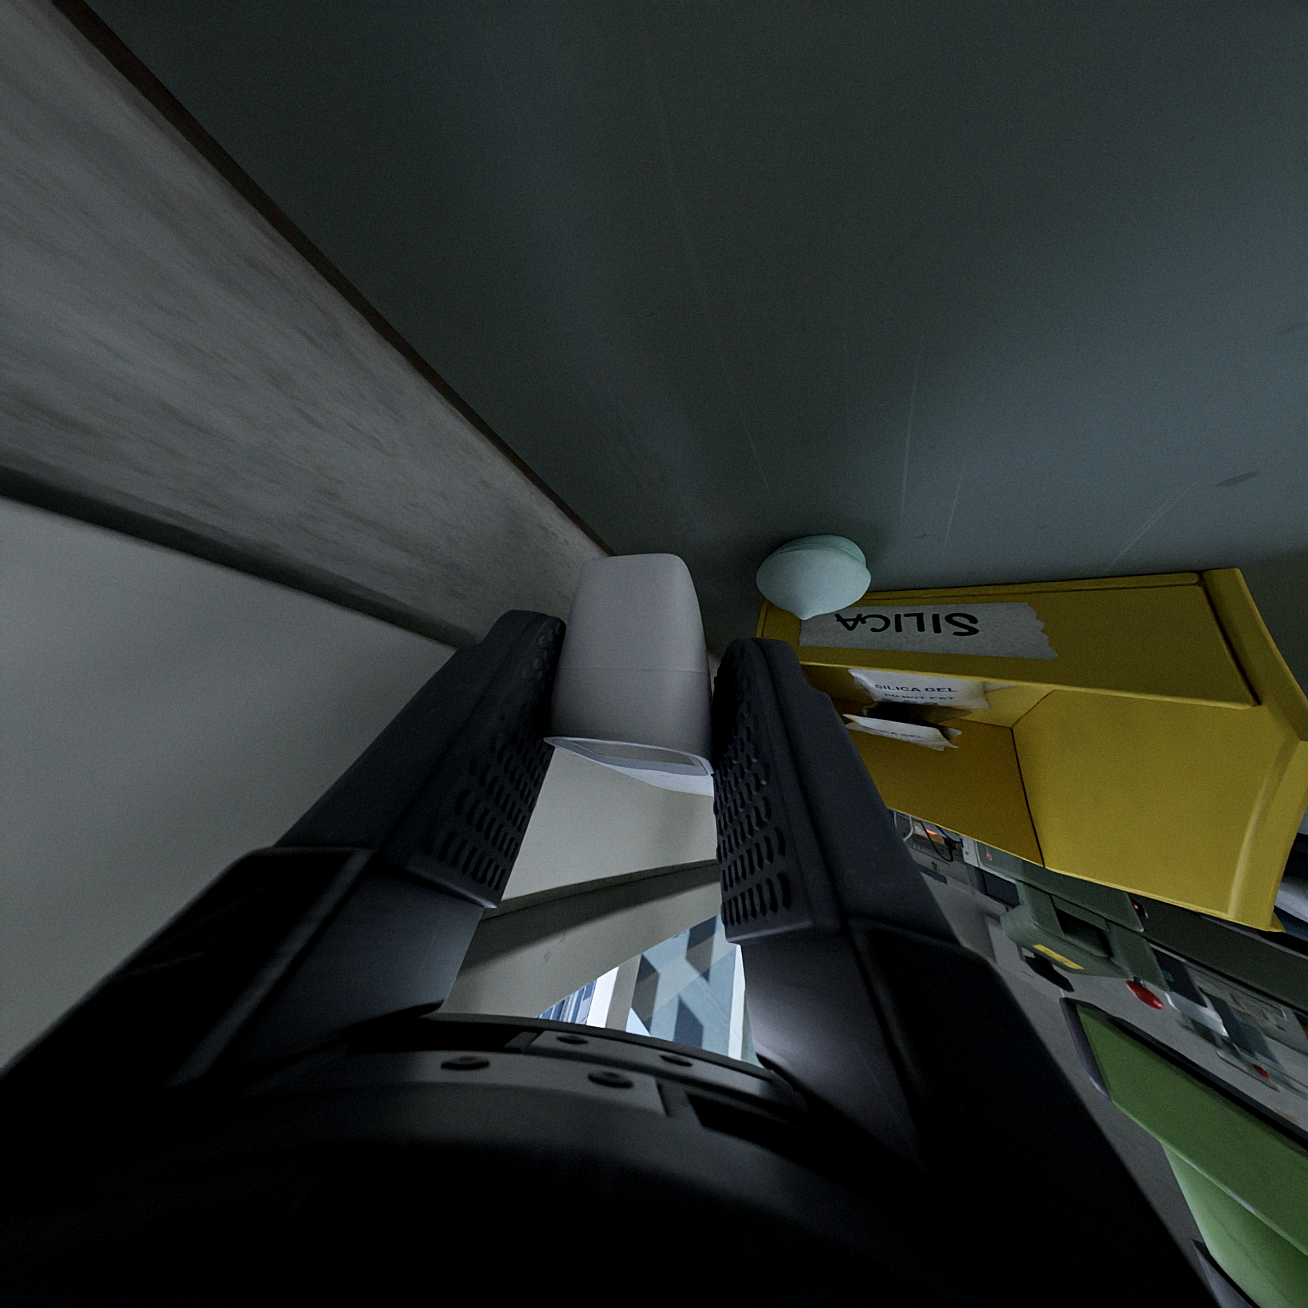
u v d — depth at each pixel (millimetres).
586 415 97
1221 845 92
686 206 59
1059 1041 3203
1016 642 100
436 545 120
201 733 72
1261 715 82
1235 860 90
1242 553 89
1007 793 193
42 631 63
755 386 76
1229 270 56
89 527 65
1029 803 188
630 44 52
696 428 89
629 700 56
